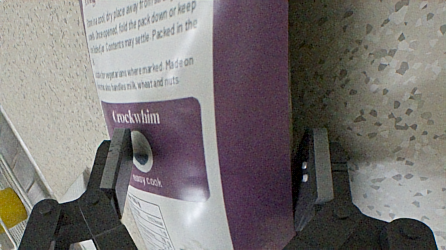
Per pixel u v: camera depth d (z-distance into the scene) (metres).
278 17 0.126
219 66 0.136
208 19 0.132
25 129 0.479
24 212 0.616
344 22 0.141
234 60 0.134
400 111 0.141
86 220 0.145
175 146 0.162
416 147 0.142
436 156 0.139
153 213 0.203
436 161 0.140
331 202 0.136
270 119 0.142
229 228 0.170
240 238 0.171
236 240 0.172
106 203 0.148
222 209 0.165
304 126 0.171
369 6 0.133
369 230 0.134
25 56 0.368
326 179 0.142
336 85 0.152
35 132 0.455
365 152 0.156
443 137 0.135
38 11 0.307
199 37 0.136
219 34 0.132
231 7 0.127
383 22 0.132
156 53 0.151
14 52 0.385
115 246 0.131
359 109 0.150
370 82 0.143
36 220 0.148
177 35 0.141
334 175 0.148
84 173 0.386
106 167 0.159
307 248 0.122
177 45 0.143
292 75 0.164
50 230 0.145
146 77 0.159
